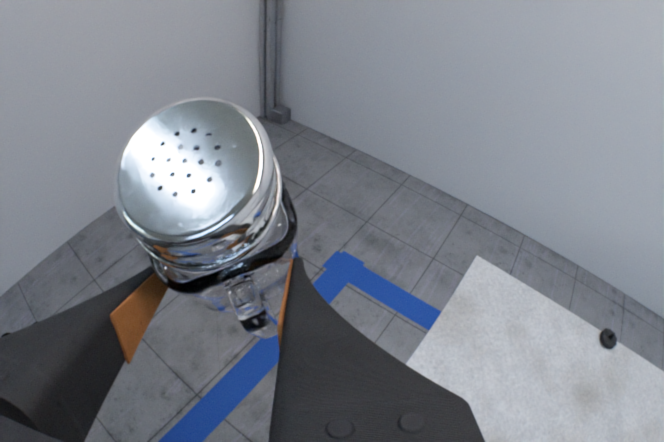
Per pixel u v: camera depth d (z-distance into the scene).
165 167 0.095
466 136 0.533
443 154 0.576
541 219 0.524
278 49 0.639
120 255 0.458
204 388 0.349
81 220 0.474
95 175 0.467
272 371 0.374
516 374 0.381
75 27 0.329
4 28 0.242
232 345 0.391
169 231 0.088
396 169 0.647
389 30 0.507
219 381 0.357
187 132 0.099
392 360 0.072
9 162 0.327
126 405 0.315
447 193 0.613
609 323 0.436
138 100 0.476
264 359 0.383
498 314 0.443
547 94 0.419
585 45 0.348
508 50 0.420
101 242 0.469
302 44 0.613
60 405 0.057
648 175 0.371
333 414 0.056
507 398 0.358
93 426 0.287
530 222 0.540
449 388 0.369
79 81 0.375
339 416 0.055
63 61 0.339
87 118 0.413
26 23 0.265
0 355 0.055
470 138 0.531
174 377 0.351
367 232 0.534
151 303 0.114
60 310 0.379
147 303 0.111
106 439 0.281
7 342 0.061
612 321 0.438
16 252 0.379
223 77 0.602
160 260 0.102
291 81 0.678
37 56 0.302
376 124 0.622
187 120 0.101
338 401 0.059
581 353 0.398
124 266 0.446
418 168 0.621
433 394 0.060
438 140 0.567
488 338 0.417
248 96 0.681
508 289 0.474
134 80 0.453
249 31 0.593
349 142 0.680
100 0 0.338
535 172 0.492
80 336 0.074
